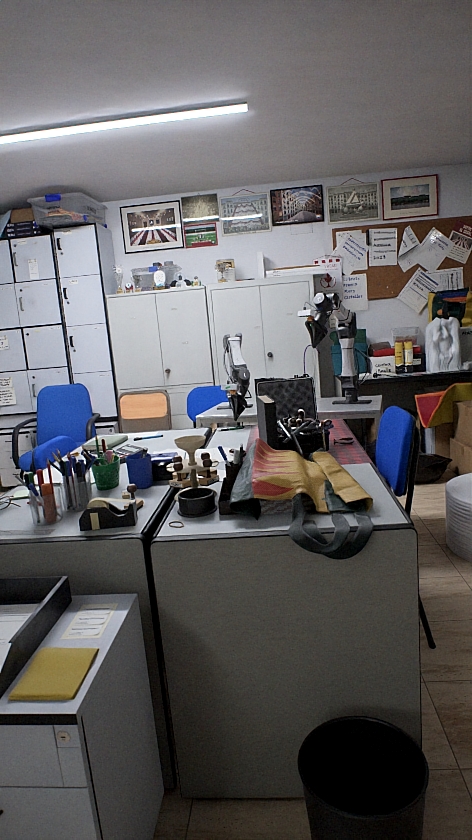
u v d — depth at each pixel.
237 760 1.346
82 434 4.179
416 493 3.592
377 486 1.516
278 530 1.263
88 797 0.897
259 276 4.209
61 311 4.274
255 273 4.503
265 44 2.157
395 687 1.276
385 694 1.281
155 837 1.284
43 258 4.214
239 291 4.128
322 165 3.979
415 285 4.395
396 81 2.609
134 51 2.120
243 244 4.470
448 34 2.184
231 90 2.564
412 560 1.218
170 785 1.411
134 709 1.171
